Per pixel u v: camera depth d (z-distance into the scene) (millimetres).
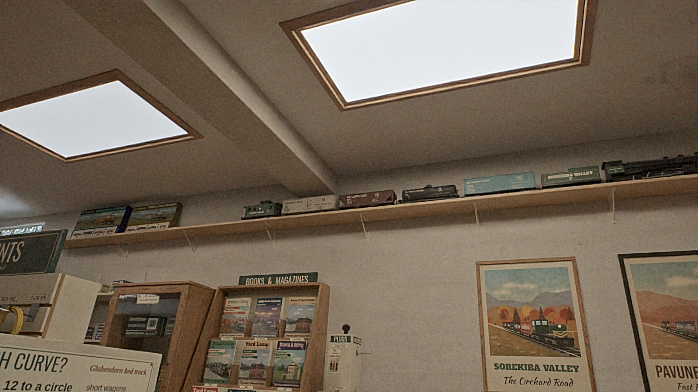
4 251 1504
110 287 3843
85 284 1320
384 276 2947
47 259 1403
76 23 2097
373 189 3253
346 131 2838
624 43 2029
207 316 3111
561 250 2603
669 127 2610
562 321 2447
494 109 2540
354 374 2481
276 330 2970
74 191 3998
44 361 1168
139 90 2532
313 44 2136
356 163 3226
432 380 2578
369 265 3020
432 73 2282
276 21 2019
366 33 2053
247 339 2986
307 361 2636
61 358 1211
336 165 3271
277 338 2906
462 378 2523
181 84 2208
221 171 3464
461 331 2628
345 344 2513
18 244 1491
